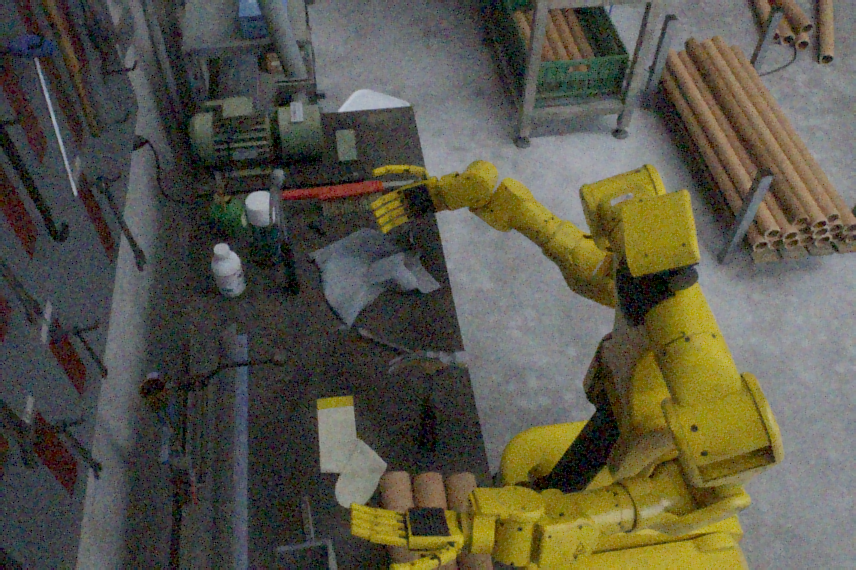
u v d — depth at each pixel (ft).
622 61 10.495
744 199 8.973
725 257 9.588
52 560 3.097
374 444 5.047
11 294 2.980
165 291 6.807
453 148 10.994
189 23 6.920
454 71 12.126
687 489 4.311
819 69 12.297
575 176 10.668
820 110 11.650
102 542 4.571
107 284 4.183
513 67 11.275
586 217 4.673
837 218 9.066
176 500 4.788
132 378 5.532
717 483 3.809
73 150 3.864
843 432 8.245
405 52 12.423
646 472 4.336
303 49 6.835
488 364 8.719
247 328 5.612
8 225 3.018
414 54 12.392
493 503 3.920
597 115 10.821
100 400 4.801
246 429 5.065
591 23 11.745
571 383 8.578
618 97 10.872
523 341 8.923
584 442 5.489
